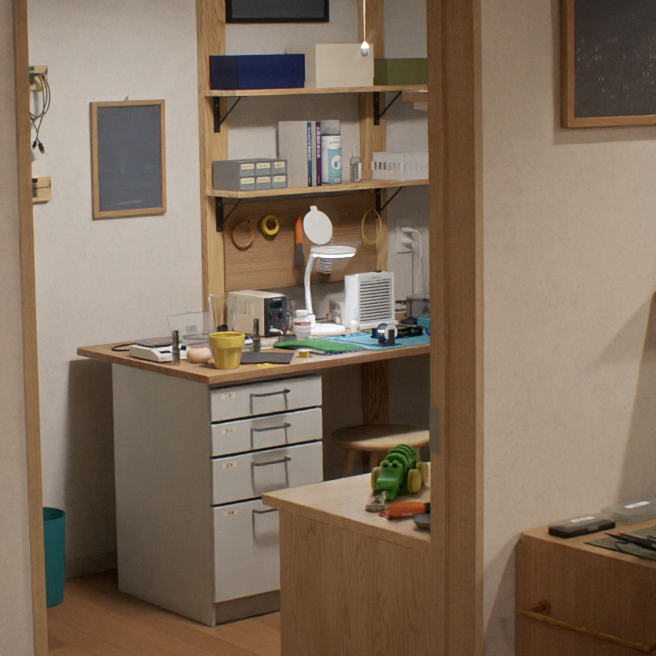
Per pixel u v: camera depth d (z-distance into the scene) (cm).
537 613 318.6
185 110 612.7
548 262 328.3
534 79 322.9
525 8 320.4
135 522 574.6
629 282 340.6
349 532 367.2
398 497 382.7
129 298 606.2
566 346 332.5
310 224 607.5
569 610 319.3
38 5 578.5
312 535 376.9
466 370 321.2
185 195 615.4
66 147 588.4
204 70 610.8
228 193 604.4
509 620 330.2
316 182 619.9
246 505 546.8
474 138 314.9
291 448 554.5
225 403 539.5
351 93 651.3
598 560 312.8
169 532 559.7
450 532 327.7
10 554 271.2
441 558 328.7
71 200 591.0
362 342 587.3
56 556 568.2
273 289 638.9
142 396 565.5
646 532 324.6
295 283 637.4
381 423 665.9
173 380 551.2
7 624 271.8
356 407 663.9
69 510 599.7
